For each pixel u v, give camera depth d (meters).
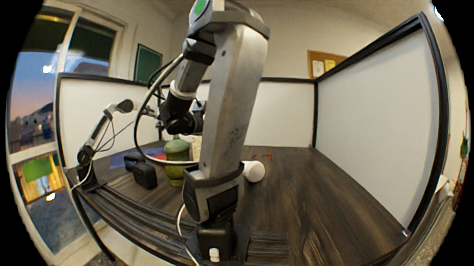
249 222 0.340
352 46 1.378
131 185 0.468
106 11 0.629
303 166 0.731
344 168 0.615
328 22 1.393
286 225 0.317
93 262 0.362
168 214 0.323
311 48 1.524
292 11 1.473
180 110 0.278
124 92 0.913
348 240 0.210
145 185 0.457
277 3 1.463
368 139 0.431
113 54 0.984
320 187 0.493
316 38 1.484
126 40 1.046
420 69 0.122
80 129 0.539
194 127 0.363
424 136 0.139
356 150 0.519
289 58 1.605
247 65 0.140
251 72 0.148
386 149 0.314
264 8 1.538
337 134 0.729
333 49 1.459
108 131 0.785
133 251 0.566
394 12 0.595
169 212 0.357
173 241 0.250
